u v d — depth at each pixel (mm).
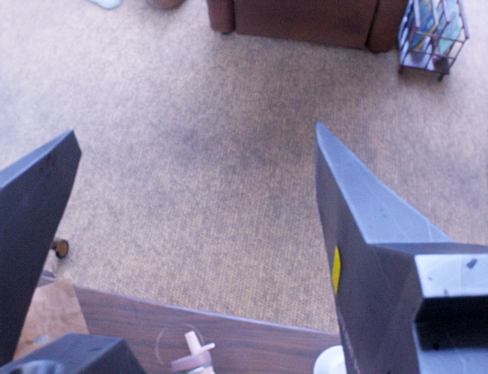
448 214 1501
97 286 1457
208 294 1431
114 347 59
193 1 2011
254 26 1758
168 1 1934
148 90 1793
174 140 1683
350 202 80
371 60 1807
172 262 1482
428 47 1725
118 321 552
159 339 541
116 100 1781
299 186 1577
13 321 103
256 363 523
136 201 1584
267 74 1795
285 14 1657
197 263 1477
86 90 1815
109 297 566
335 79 1770
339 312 97
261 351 529
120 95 1791
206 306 1415
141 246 1511
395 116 1683
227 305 1413
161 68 1839
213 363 526
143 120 1730
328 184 97
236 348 532
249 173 1608
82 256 1505
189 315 552
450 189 1541
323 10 1595
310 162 1615
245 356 527
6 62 1932
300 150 1637
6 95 1841
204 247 1500
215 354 530
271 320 1386
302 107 1718
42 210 113
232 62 1832
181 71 1825
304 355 524
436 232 70
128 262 1489
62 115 1768
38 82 1858
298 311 1393
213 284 1445
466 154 1599
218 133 1686
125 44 1915
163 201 1578
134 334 544
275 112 1713
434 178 1563
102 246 1517
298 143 1650
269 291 1426
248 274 1453
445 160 1592
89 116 1756
